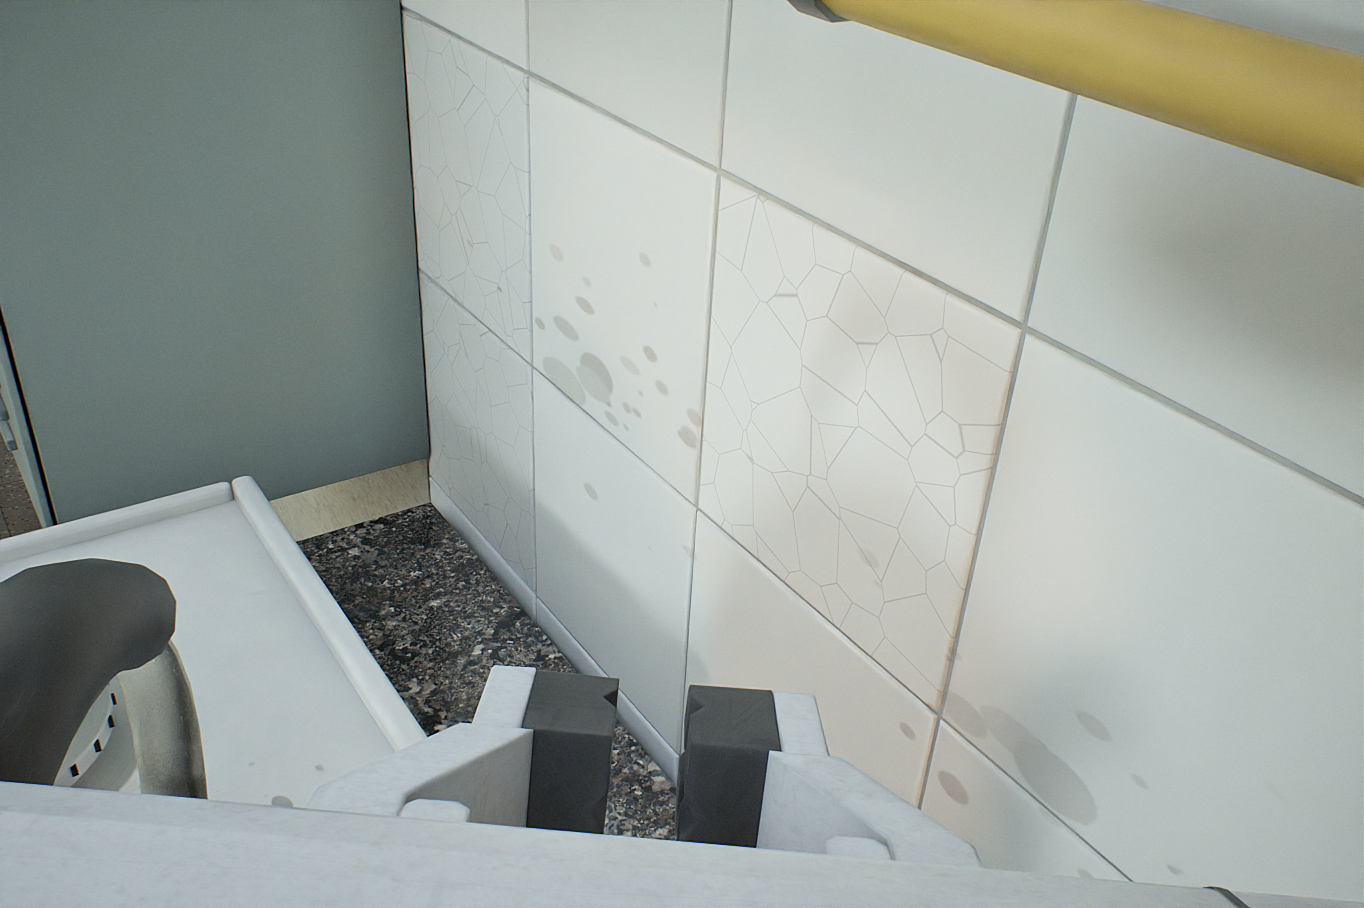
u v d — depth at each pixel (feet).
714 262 1.546
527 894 0.273
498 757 0.393
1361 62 0.694
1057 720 1.240
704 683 1.851
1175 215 0.978
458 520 2.581
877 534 1.405
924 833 0.364
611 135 1.663
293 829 0.289
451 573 2.379
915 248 1.233
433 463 2.619
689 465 1.718
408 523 2.514
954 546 1.301
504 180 1.974
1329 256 0.883
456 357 2.349
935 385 1.260
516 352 2.123
